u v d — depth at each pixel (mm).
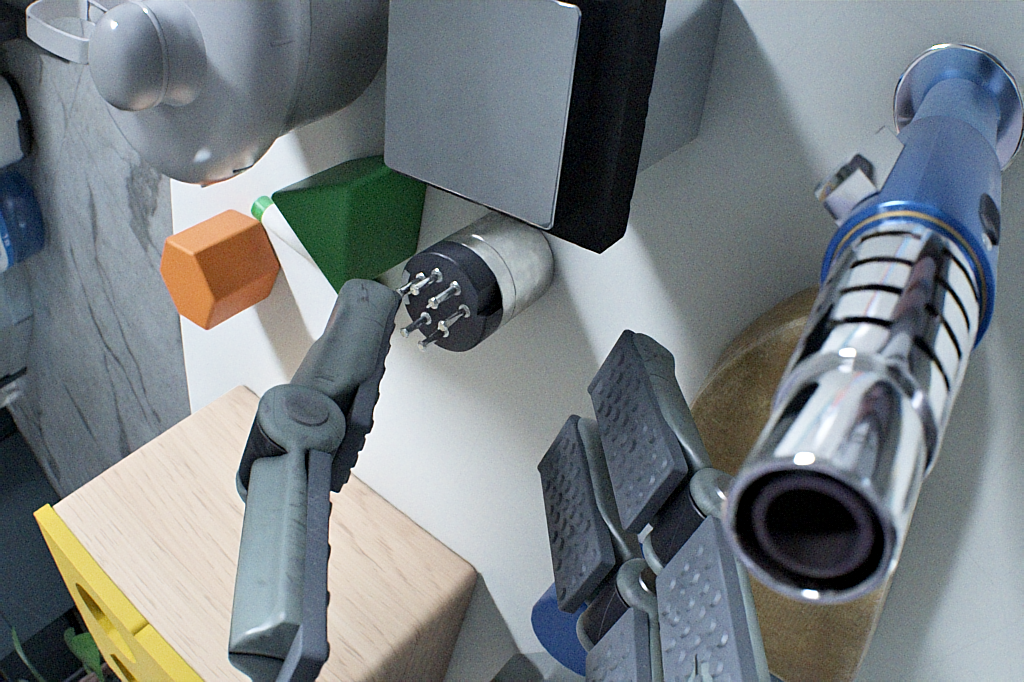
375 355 143
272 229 294
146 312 1640
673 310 217
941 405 51
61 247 1839
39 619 3125
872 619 184
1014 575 183
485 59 130
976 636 199
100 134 1429
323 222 230
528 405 270
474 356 275
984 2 131
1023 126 135
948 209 68
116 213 1528
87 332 1974
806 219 181
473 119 137
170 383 1729
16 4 1461
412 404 309
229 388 404
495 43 127
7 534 3142
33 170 1762
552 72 123
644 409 151
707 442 196
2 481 3199
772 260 192
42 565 3222
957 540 191
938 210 68
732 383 185
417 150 149
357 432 127
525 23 122
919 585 205
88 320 1926
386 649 296
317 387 128
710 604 111
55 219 1788
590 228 145
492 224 225
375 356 143
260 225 314
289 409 117
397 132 150
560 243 230
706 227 199
